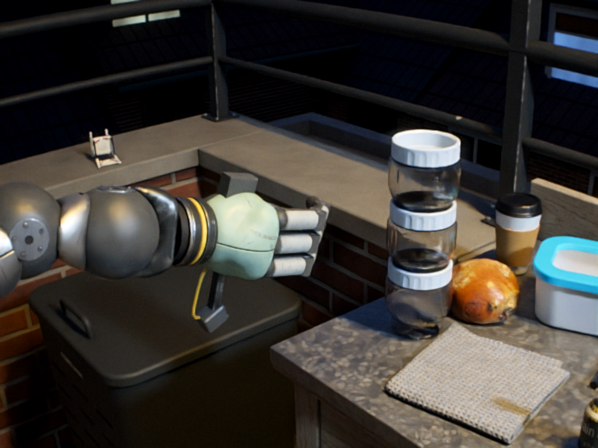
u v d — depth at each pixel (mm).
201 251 655
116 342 1407
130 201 595
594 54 1230
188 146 1945
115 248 586
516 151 1411
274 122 4618
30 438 1933
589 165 1309
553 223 1163
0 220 535
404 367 865
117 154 1901
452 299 974
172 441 1451
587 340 934
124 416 1372
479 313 952
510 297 958
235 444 1576
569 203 1128
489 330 956
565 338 938
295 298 1553
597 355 904
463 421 785
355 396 836
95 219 581
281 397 1613
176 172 1952
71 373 1518
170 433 1440
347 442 910
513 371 858
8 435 1883
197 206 653
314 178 1725
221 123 2127
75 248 574
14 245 540
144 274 642
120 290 1585
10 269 540
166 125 2122
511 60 1350
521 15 1299
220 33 2057
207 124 2121
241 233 666
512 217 1032
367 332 953
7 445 1891
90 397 1468
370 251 1585
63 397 1650
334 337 943
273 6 1810
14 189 549
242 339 1460
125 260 595
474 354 889
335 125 4552
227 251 668
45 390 1916
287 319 1520
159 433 1420
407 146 880
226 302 1539
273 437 1648
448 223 866
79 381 1490
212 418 1500
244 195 682
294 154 1876
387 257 1550
